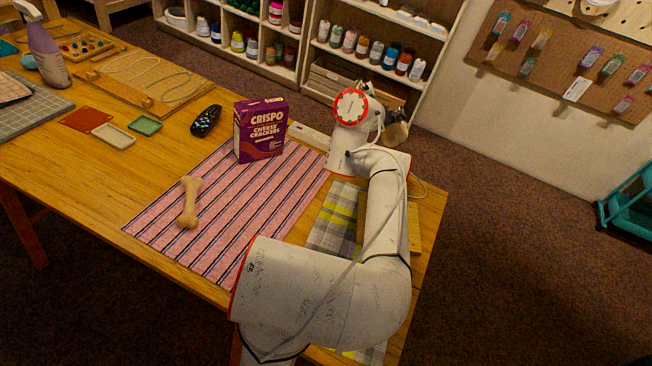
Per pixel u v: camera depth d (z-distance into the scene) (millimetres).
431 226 1152
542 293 1986
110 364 1334
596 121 2313
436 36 2135
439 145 2767
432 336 1676
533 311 1891
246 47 2974
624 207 2280
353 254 1012
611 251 2343
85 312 1437
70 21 1538
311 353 805
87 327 1402
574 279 2107
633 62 2022
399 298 451
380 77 2703
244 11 2635
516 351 1713
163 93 1308
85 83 1279
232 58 2945
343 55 2471
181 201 1010
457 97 2606
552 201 2579
